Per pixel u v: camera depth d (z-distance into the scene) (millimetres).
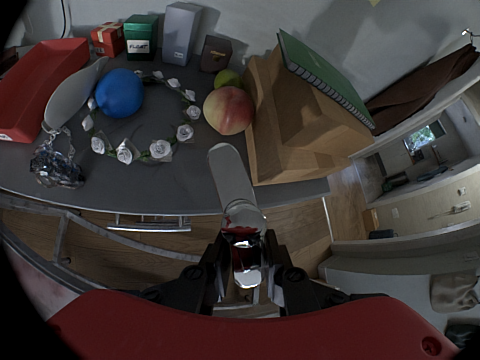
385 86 514
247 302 555
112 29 124
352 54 367
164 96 206
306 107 144
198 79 263
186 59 244
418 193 1189
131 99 137
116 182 118
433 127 2099
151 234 579
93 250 323
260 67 246
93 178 100
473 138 930
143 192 135
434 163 2030
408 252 561
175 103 213
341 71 439
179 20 165
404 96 417
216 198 184
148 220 606
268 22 270
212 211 173
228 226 55
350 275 721
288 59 131
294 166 170
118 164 128
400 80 471
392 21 231
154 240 573
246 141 252
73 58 84
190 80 251
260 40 316
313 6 233
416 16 186
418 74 357
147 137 165
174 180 164
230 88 193
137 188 133
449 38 194
